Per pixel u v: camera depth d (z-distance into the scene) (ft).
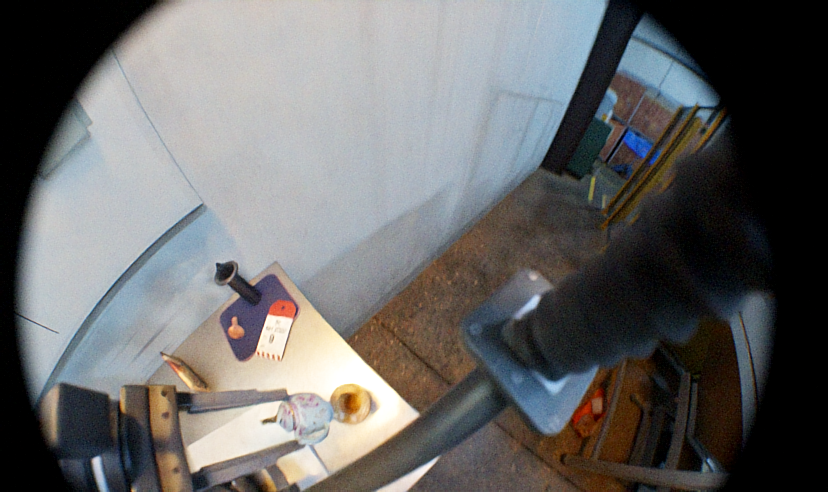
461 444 3.307
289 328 1.362
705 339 2.314
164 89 0.354
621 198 6.316
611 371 3.814
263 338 1.316
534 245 5.885
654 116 7.162
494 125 2.838
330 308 2.999
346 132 1.343
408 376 3.984
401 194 2.468
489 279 5.164
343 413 0.881
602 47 2.853
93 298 0.496
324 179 1.532
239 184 1.033
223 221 1.099
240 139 0.844
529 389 0.211
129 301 0.751
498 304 0.269
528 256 5.630
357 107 1.228
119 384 0.805
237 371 1.202
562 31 1.646
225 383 1.149
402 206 2.669
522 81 2.325
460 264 5.377
